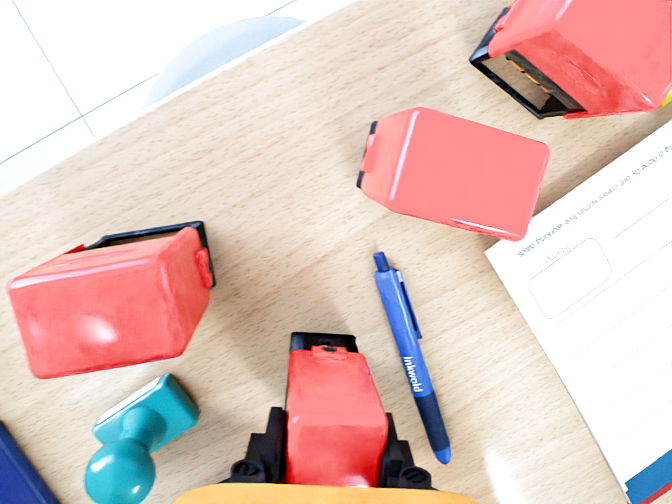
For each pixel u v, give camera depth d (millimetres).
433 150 179
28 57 892
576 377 306
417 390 288
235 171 262
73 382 271
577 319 299
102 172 253
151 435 252
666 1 181
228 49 527
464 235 287
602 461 332
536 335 297
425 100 269
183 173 259
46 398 270
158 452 285
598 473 333
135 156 254
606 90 198
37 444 274
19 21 878
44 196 251
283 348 284
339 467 197
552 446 323
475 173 183
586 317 299
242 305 276
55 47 896
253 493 149
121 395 276
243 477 178
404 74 265
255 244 271
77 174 251
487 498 324
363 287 284
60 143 929
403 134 180
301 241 274
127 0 899
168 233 263
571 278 293
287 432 207
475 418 311
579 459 328
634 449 324
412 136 178
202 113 255
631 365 311
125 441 225
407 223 281
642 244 295
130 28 909
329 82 261
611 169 283
